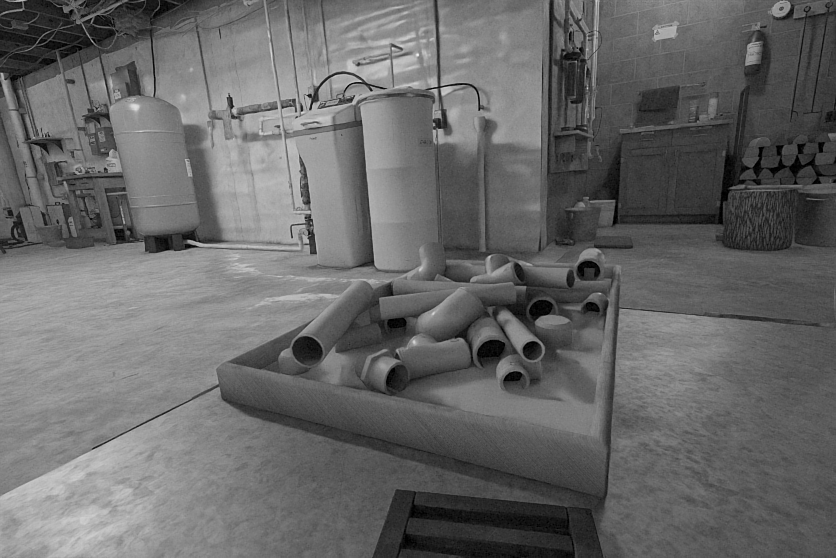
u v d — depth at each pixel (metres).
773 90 3.626
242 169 4.328
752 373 0.389
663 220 3.971
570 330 0.444
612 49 4.144
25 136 6.528
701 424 0.318
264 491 0.277
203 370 1.351
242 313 1.945
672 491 0.255
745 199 2.563
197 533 0.246
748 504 0.242
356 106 2.686
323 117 2.546
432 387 0.374
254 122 4.089
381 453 0.308
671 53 3.918
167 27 4.396
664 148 3.768
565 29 2.822
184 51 4.351
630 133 3.872
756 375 0.385
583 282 0.583
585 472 0.254
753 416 0.324
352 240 2.790
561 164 3.318
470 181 3.109
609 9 4.078
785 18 3.485
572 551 0.211
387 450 0.311
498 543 0.218
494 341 0.424
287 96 3.801
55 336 1.784
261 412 0.375
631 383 0.385
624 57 4.109
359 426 0.329
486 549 0.220
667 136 3.735
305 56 3.595
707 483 0.260
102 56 5.110
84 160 5.761
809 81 3.502
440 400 0.351
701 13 3.744
